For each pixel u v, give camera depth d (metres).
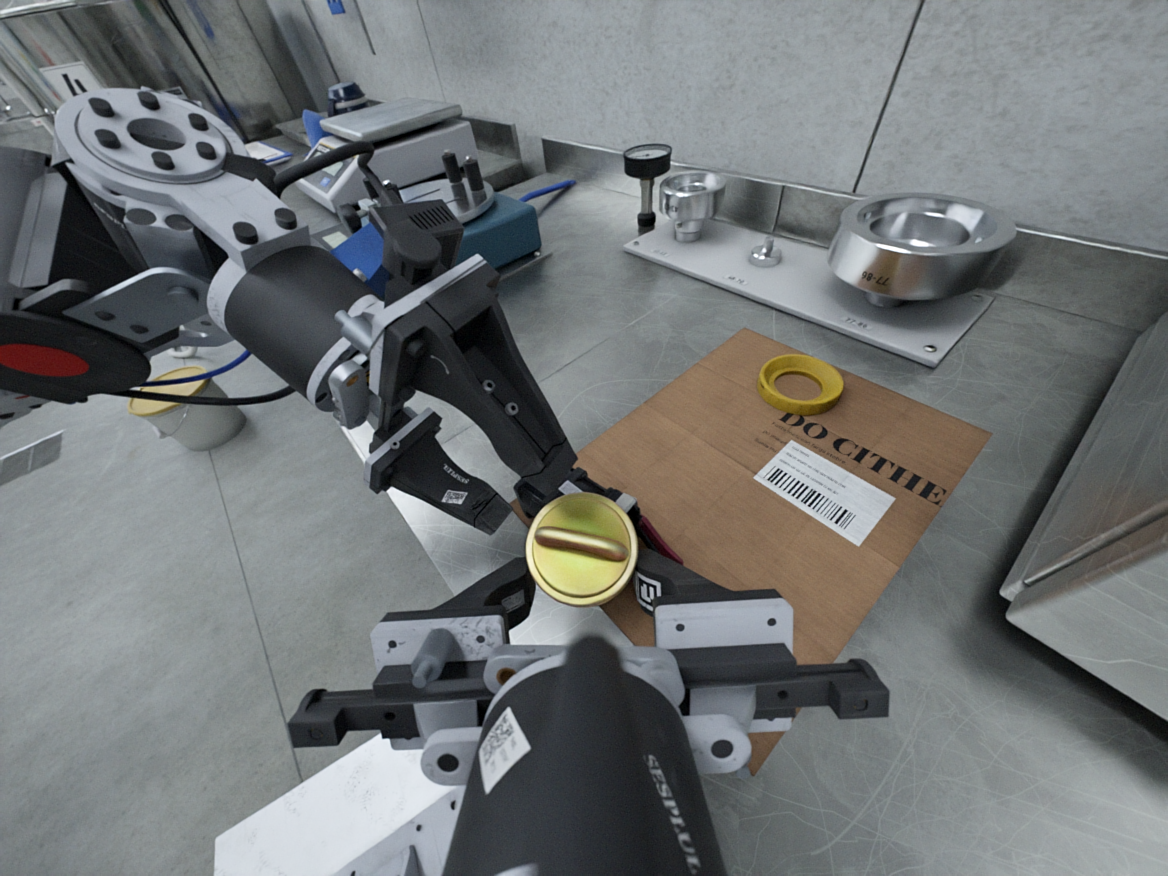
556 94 0.734
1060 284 0.374
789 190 0.502
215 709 1.054
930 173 0.422
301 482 1.532
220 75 1.197
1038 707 0.200
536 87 0.760
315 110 1.505
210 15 1.142
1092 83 0.323
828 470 0.296
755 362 0.380
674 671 0.109
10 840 0.924
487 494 0.227
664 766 0.082
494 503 0.227
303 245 0.169
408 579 1.228
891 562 0.249
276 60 1.320
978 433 0.302
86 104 0.146
